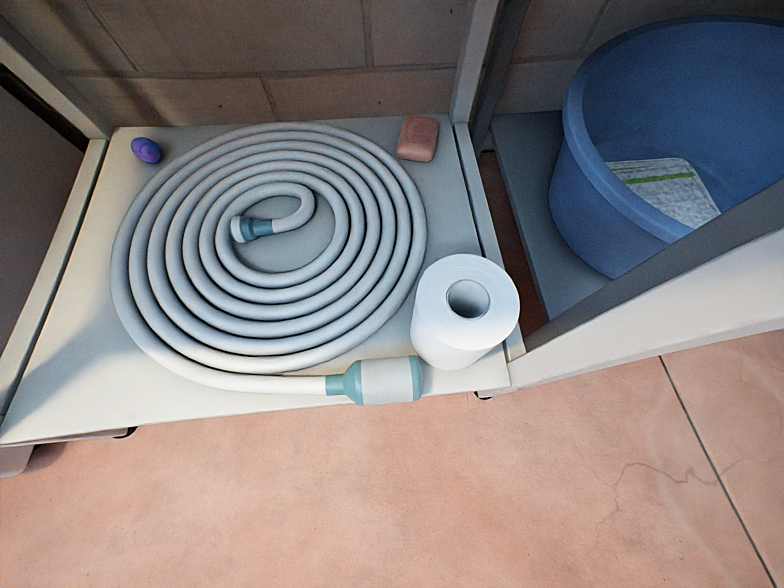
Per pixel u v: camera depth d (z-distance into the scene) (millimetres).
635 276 272
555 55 578
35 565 454
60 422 357
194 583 443
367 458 502
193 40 507
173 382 373
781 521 481
